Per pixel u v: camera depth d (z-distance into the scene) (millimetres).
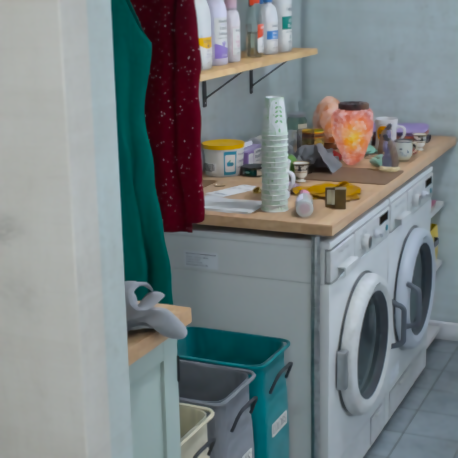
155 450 2100
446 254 4313
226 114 3699
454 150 4191
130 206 2228
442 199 4262
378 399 3422
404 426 3579
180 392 2760
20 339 1345
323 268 2820
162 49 2258
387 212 3298
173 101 2288
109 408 1389
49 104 1235
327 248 2801
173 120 2298
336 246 2851
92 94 1279
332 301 2859
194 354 3009
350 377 2959
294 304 2885
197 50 2229
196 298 3016
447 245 4302
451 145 4090
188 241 2980
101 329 1351
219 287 2974
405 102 4227
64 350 1318
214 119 3609
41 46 1220
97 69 1285
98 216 1318
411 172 3523
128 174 2210
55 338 1320
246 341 2931
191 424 2458
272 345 2896
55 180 1259
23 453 1392
